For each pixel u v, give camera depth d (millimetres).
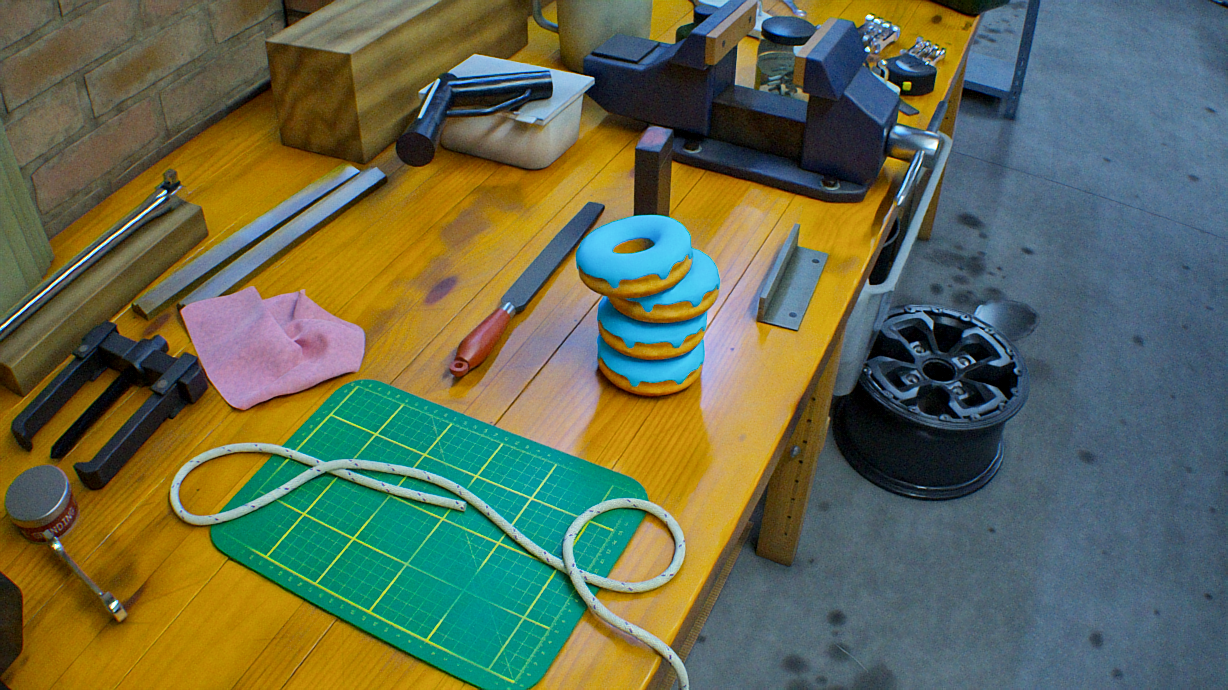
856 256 1018
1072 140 3132
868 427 1918
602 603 687
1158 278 2520
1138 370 2215
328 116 1123
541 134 1098
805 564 1786
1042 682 1568
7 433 787
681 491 770
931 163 1066
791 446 1590
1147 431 2052
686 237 782
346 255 1004
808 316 940
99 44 1012
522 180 1120
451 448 795
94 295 887
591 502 755
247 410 825
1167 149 3146
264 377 852
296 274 978
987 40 3788
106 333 849
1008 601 1709
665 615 680
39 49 929
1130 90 3524
